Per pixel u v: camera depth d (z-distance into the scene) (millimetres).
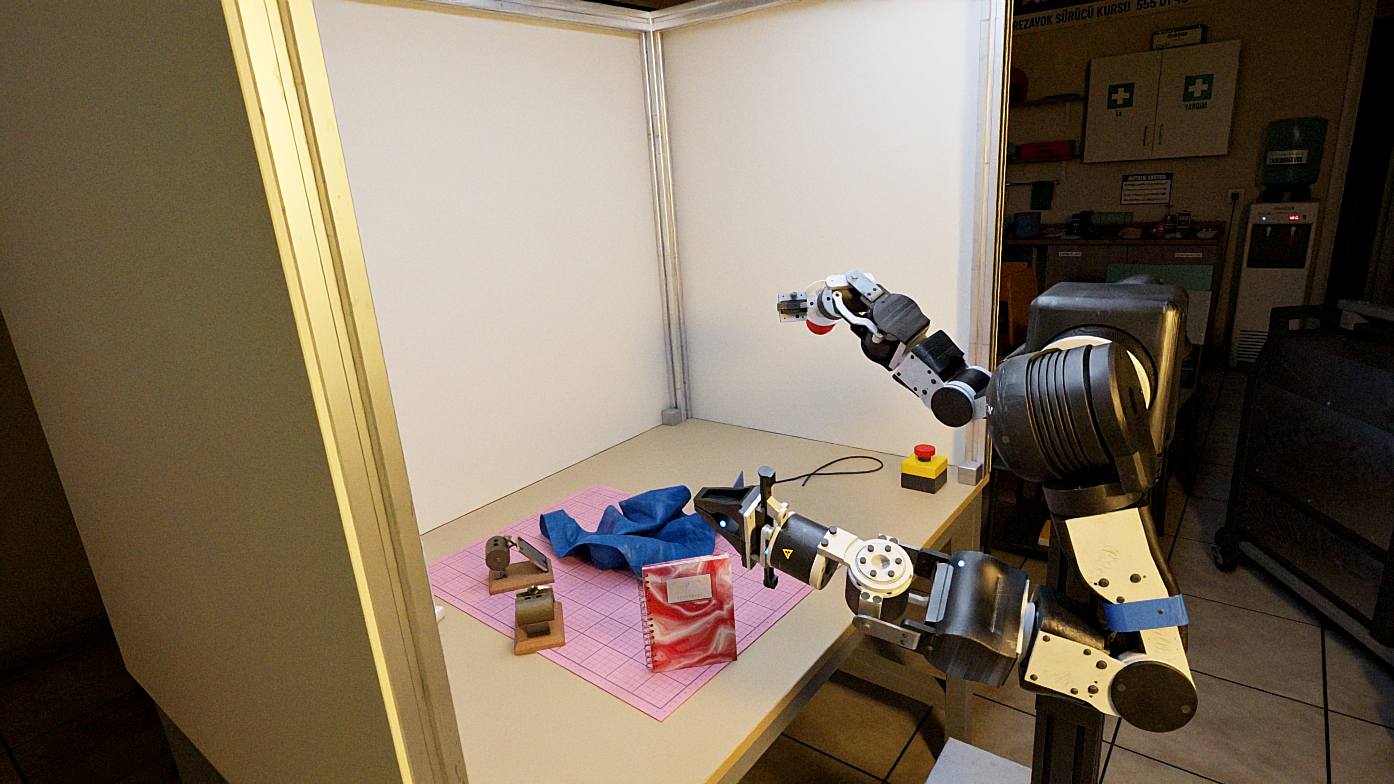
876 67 1421
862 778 1717
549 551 1306
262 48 374
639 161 1747
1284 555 2162
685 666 971
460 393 1440
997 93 1267
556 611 1095
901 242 1484
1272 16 4189
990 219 1330
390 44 1245
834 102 1491
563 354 1636
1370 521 1852
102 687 2252
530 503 1514
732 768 856
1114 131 4620
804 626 1046
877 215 1500
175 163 447
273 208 387
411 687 490
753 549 724
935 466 1416
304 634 537
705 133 1701
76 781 1885
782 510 682
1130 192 4833
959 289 1438
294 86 396
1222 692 1900
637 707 907
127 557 845
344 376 428
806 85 1518
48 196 639
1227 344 4740
